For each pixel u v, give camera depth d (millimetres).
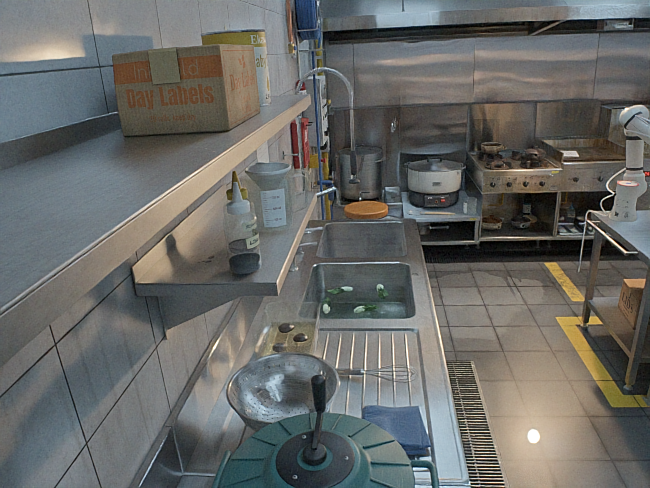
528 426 2445
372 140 4930
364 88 4866
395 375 1512
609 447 2272
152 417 1080
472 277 4060
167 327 1154
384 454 859
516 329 3288
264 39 1172
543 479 2133
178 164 597
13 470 657
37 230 387
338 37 4607
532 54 4593
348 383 1484
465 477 1123
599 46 4503
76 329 815
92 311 863
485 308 3575
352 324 1796
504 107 4688
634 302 2783
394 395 1420
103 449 883
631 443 2282
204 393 1336
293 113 1187
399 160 4976
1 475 634
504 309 3544
